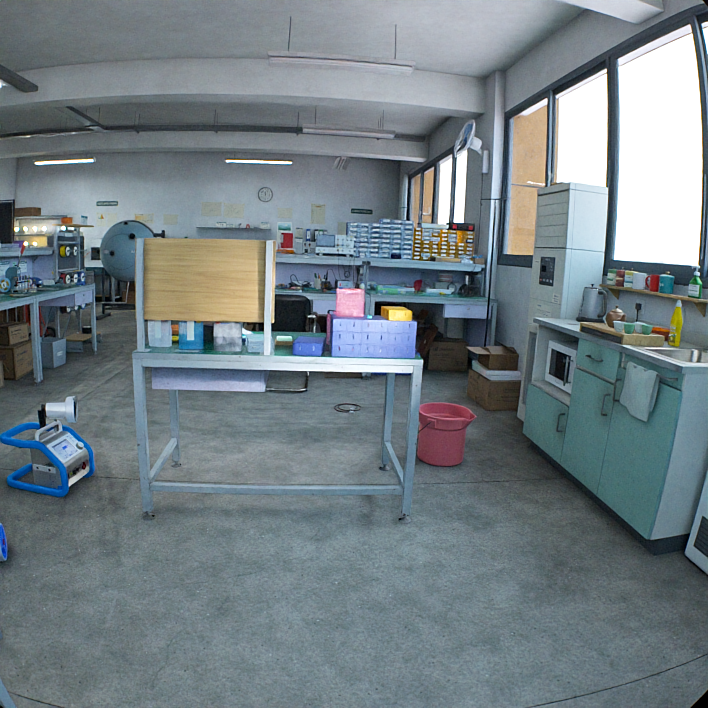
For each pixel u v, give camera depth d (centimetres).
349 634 151.2
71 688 113.4
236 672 131.1
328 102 516.1
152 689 119.9
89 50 429.8
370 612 162.5
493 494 254.3
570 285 318.6
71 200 992.0
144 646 136.6
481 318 483.6
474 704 121.4
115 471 256.4
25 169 966.8
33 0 298.8
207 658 135.5
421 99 507.9
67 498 221.7
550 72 384.6
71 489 230.9
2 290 390.0
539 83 406.8
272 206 1039.3
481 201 533.7
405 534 214.5
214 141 771.4
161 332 211.0
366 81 499.2
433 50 444.5
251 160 885.8
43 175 974.5
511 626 154.6
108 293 1016.9
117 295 1039.5
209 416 355.8
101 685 117.4
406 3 350.7
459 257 564.2
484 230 525.2
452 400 425.0
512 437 339.7
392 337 210.5
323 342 214.9
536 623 155.3
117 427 320.8
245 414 364.9
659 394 189.5
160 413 355.0
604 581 176.6
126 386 417.0
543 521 226.0
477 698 123.6
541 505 242.0
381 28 402.3
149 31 400.6
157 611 153.9
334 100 507.9
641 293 281.8
